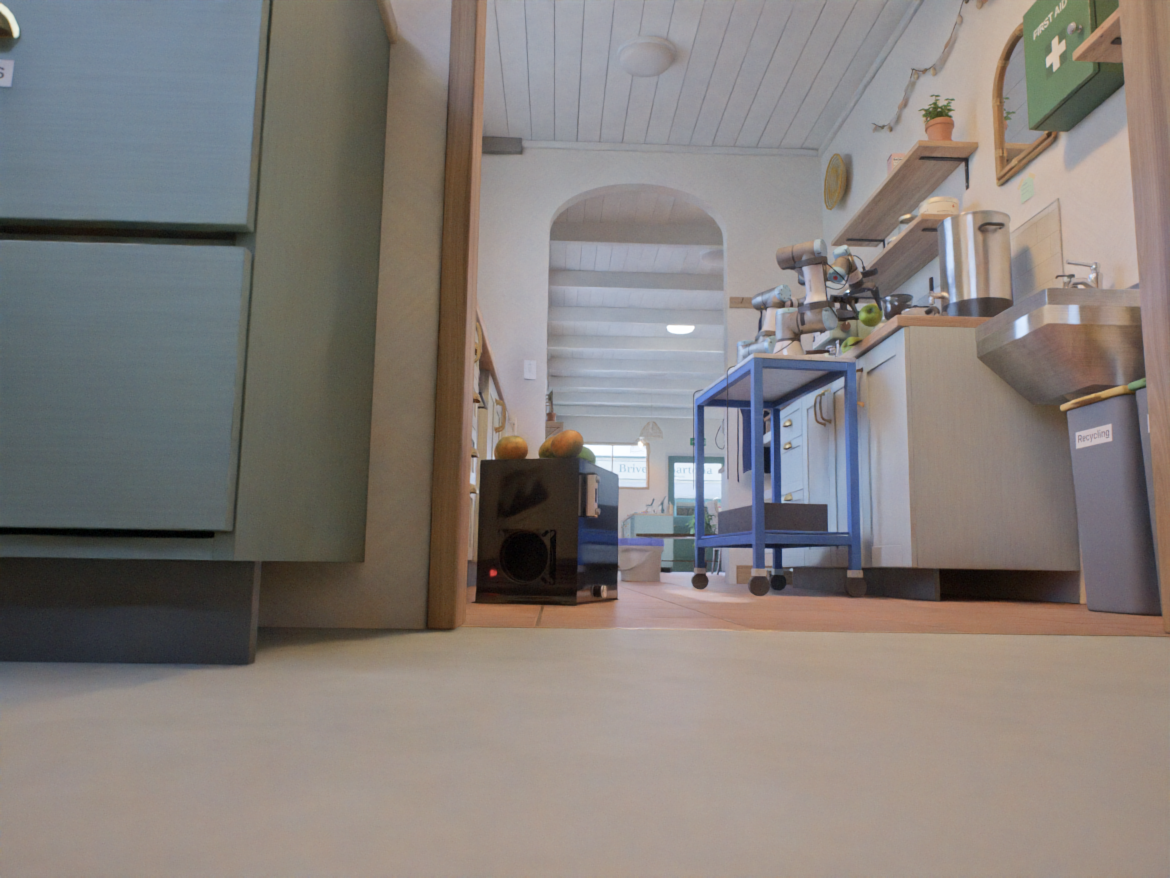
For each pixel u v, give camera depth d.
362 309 1.164
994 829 0.308
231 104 0.749
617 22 4.200
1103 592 2.065
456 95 1.298
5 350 0.714
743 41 4.335
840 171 4.818
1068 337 2.327
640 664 0.809
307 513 0.926
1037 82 2.742
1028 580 2.973
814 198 5.418
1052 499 2.704
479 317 2.753
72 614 0.755
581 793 0.347
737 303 5.290
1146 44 1.442
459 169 1.282
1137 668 0.844
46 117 0.742
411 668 0.750
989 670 0.806
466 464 1.298
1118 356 2.340
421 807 0.324
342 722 0.492
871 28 4.218
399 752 0.417
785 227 5.385
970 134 3.465
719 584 4.816
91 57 0.750
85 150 0.739
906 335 2.760
